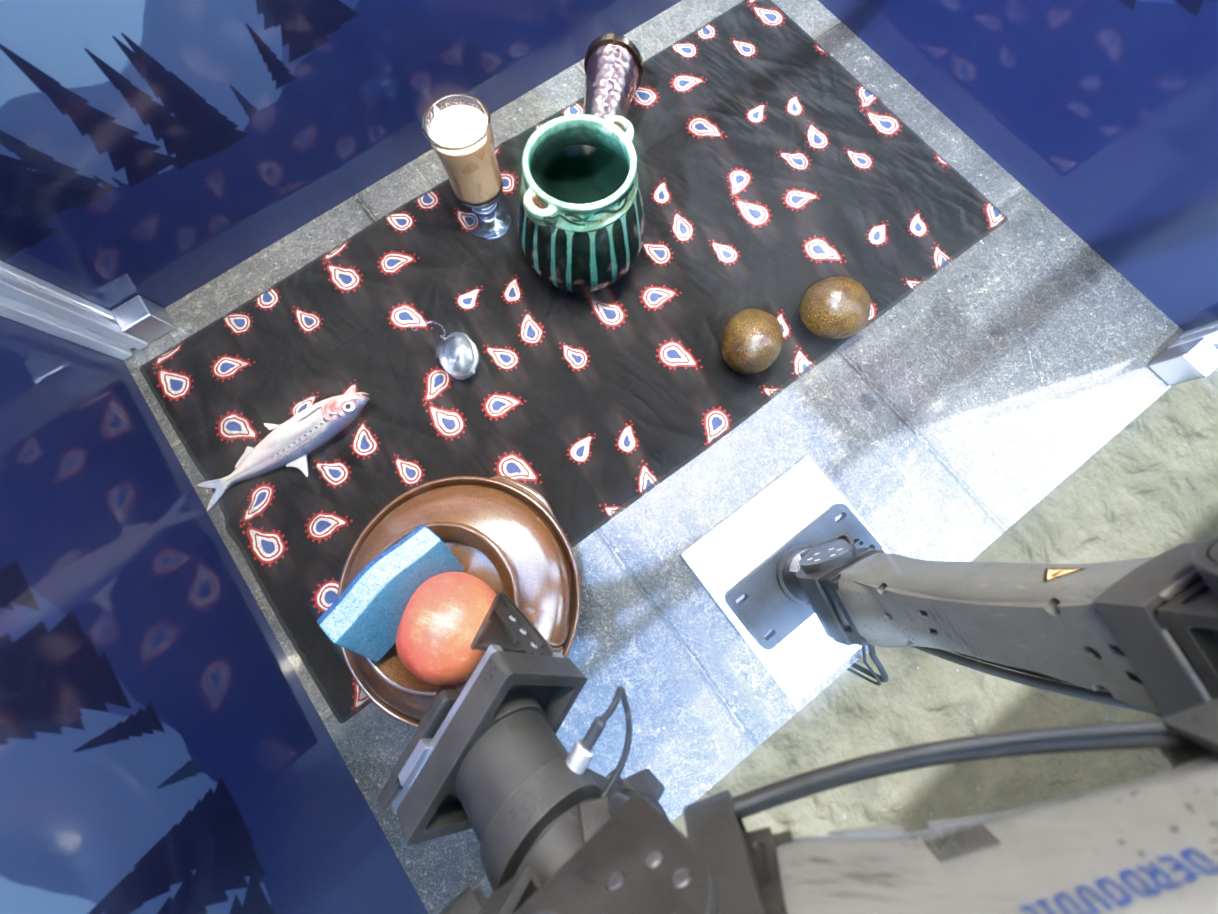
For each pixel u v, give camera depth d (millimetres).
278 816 371
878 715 1244
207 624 427
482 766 210
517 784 199
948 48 584
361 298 575
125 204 463
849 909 106
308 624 493
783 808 1197
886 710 1247
